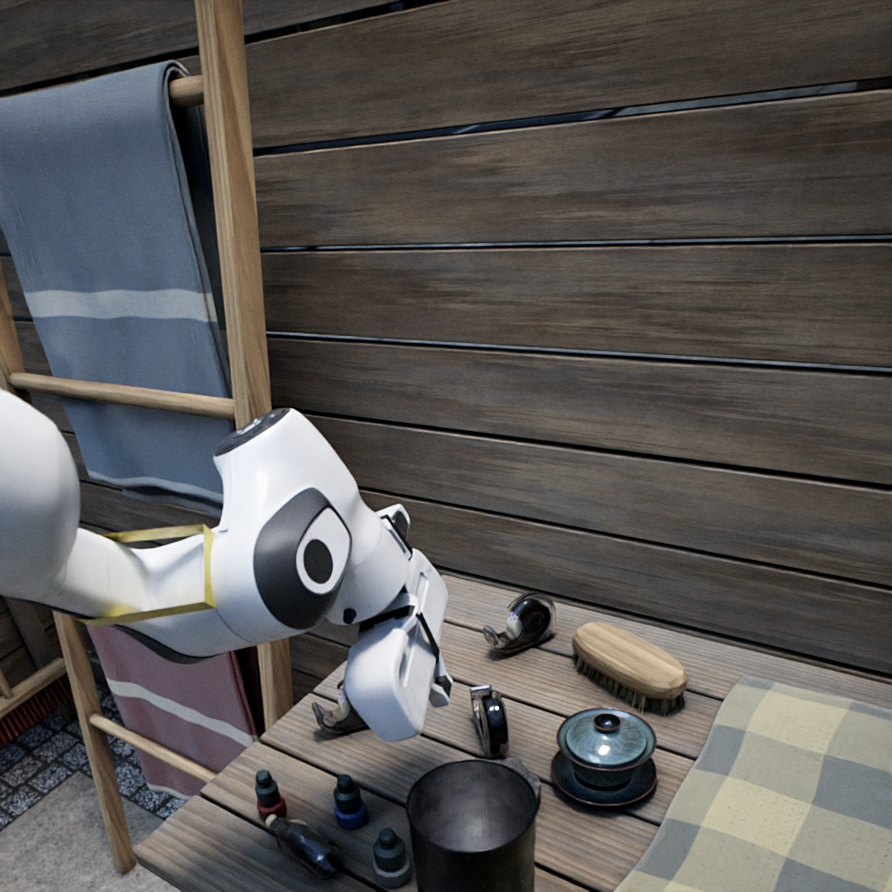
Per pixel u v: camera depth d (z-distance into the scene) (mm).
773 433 1002
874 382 906
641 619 1277
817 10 765
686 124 876
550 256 1043
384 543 681
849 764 863
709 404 1028
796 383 955
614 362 1072
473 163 1036
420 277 1173
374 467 1438
